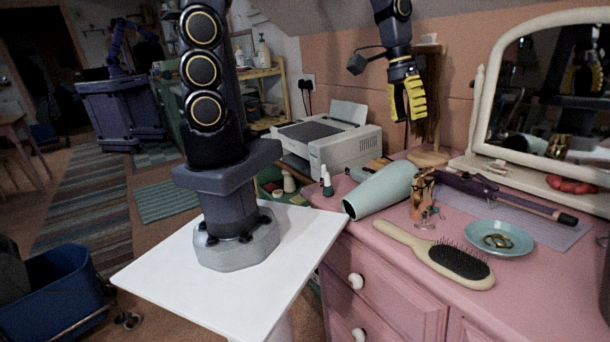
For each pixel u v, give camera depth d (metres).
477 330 0.467
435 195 0.730
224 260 0.520
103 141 4.161
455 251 0.519
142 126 4.514
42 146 4.623
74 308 1.260
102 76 4.001
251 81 2.347
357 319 0.790
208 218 0.534
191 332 1.389
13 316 1.113
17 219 2.668
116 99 3.749
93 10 5.189
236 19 2.250
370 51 1.193
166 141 4.472
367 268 0.669
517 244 0.536
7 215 2.768
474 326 0.473
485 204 0.671
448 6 0.850
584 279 0.464
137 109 4.401
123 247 2.073
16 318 1.121
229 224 0.529
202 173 0.478
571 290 0.448
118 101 3.775
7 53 4.821
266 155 0.552
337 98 1.473
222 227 0.531
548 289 0.455
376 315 0.724
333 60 1.411
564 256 0.510
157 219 2.356
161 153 3.957
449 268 0.488
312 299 1.483
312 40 1.506
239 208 0.526
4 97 4.970
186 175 0.495
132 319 1.428
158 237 2.145
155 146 4.294
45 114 4.545
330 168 1.047
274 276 0.511
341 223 0.631
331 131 1.128
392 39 0.517
